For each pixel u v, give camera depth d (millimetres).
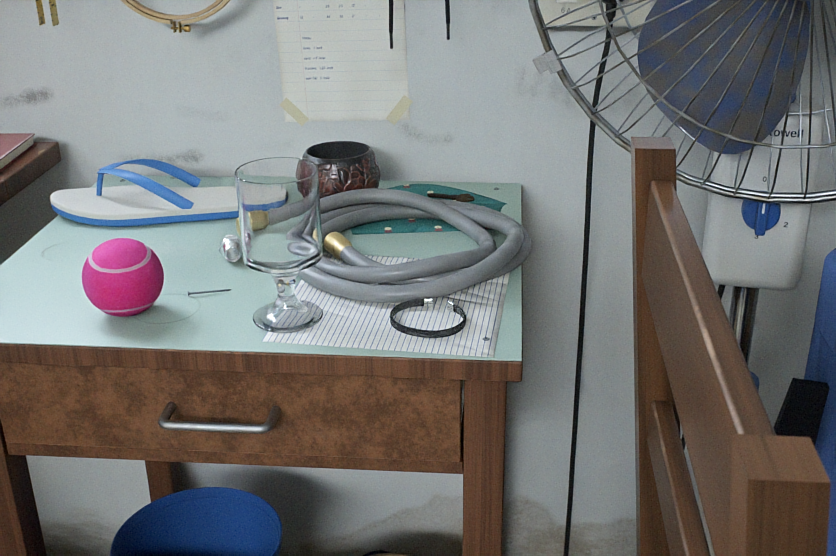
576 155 1168
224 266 954
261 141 1192
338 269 902
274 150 1195
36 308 874
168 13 1137
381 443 849
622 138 858
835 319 626
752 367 1265
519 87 1140
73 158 1220
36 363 823
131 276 822
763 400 1284
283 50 1143
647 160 693
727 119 886
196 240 1013
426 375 799
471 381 815
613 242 1210
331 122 1175
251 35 1139
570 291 1241
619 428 1318
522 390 1306
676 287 575
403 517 1407
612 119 1147
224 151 1201
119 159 1216
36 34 1159
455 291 877
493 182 1190
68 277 933
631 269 1223
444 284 870
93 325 845
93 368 840
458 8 1109
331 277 891
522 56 1125
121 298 824
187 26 1087
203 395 843
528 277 1238
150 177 1191
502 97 1146
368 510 1407
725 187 853
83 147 1213
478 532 878
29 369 845
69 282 923
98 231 1036
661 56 1113
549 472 1356
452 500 1388
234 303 881
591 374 1288
